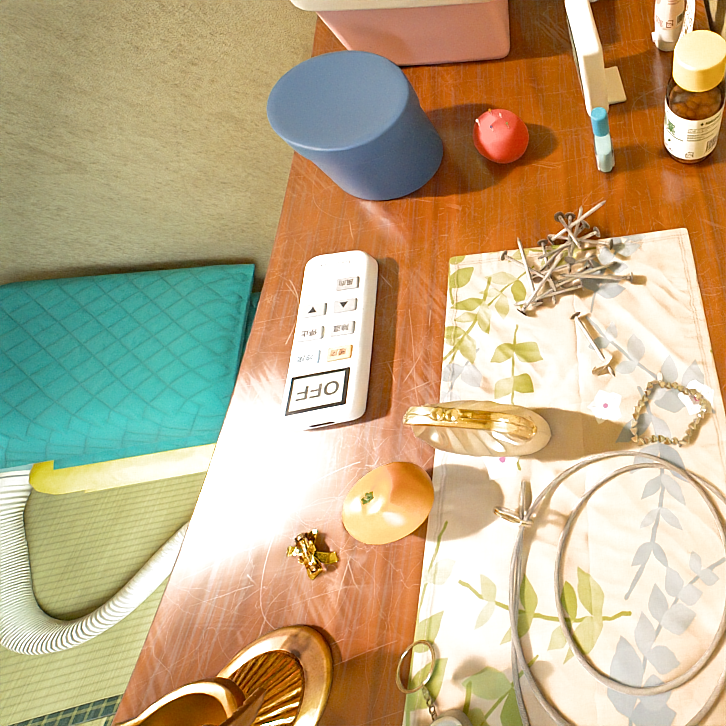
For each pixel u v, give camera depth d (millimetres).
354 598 307
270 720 271
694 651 286
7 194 901
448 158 459
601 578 302
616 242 409
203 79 716
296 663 287
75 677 1128
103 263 1100
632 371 358
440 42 487
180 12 637
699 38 362
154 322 971
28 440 921
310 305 374
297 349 361
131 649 1138
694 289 386
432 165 443
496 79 502
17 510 1206
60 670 1135
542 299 389
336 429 352
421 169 433
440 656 292
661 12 473
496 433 284
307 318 372
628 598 297
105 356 945
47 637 1116
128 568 1202
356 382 350
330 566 316
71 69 701
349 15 457
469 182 446
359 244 421
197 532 330
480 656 290
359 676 292
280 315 394
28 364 945
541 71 505
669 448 333
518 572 303
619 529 313
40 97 737
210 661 301
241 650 297
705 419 340
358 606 306
